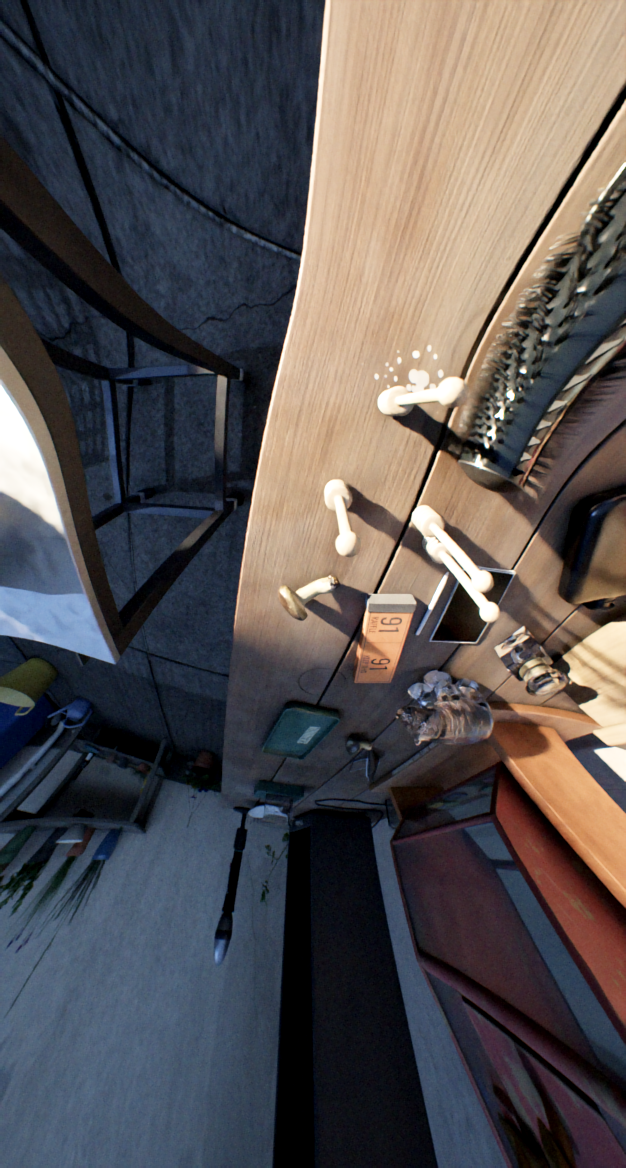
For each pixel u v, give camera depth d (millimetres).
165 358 713
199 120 522
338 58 114
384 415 182
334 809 790
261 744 477
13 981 1523
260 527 239
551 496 197
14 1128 1392
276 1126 597
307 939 590
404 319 144
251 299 621
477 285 134
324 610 283
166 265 598
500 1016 281
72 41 523
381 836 952
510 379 123
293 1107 555
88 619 283
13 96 553
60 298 654
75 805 1905
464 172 121
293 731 427
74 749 2192
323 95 116
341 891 628
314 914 588
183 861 1792
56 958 1547
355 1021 540
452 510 216
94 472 935
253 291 611
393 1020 559
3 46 540
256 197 542
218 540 1077
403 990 772
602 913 254
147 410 809
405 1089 534
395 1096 527
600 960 234
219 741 2125
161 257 593
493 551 233
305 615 251
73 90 540
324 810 804
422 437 188
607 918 253
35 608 286
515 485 139
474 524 221
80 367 503
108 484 963
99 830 1829
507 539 225
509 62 115
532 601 260
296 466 209
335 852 687
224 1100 1438
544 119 119
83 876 1692
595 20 114
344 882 642
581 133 120
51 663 1803
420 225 126
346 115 117
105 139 549
